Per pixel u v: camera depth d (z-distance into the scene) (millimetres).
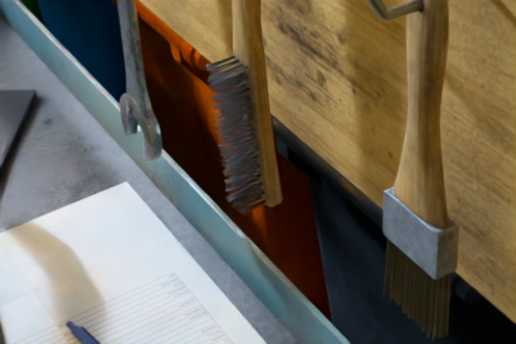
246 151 829
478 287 710
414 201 647
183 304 1076
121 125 1254
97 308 1081
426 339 1283
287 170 1538
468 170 670
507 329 1111
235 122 827
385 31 693
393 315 1337
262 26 843
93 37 1972
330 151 821
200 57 1389
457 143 669
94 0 1879
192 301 1078
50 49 1398
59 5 2082
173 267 1119
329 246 1422
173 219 1179
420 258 661
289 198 1571
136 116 1023
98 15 1897
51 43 1383
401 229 669
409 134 627
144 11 1495
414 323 1294
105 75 2007
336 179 1176
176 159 1843
